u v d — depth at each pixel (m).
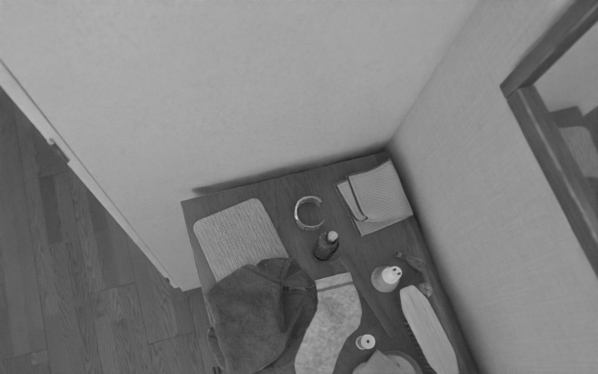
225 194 0.752
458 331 0.696
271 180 0.762
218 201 0.748
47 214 1.644
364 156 0.835
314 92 0.579
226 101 0.545
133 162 0.624
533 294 0.533
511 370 0.616
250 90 0.536
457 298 0.708
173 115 0.542
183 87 0.496
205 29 0.423
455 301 0.717
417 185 0.741
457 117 0.588
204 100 0.530
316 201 0.738
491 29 0.488
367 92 0.616
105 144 0.562
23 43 0.381
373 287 0.712
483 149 0.553
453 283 0.709
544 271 0.505
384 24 0.487
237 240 0.726
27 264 1.587
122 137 0.557
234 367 0.647
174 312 1.552
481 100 0.534
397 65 0.572
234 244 0.724
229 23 0.424
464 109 0.569
